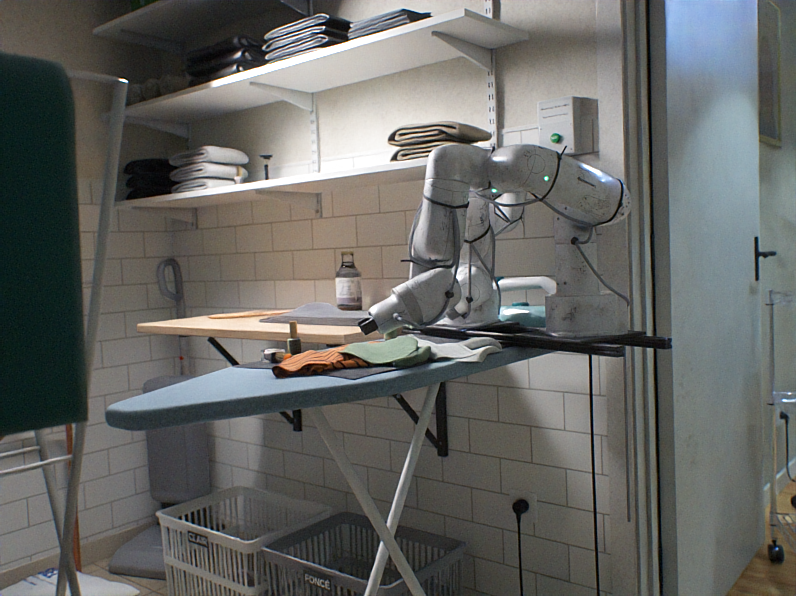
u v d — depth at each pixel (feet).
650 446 6.116
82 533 8.936
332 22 6.716
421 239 4.265
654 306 7.063
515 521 6.781
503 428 6.791
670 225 6.146
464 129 5.973
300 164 8.210
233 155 8.193
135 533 9.442
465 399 7.037
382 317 4.152
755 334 8.411
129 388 9.390
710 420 7.042
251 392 3.650
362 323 4.306
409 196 7.290
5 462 8.263
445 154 4.219
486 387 6.877
